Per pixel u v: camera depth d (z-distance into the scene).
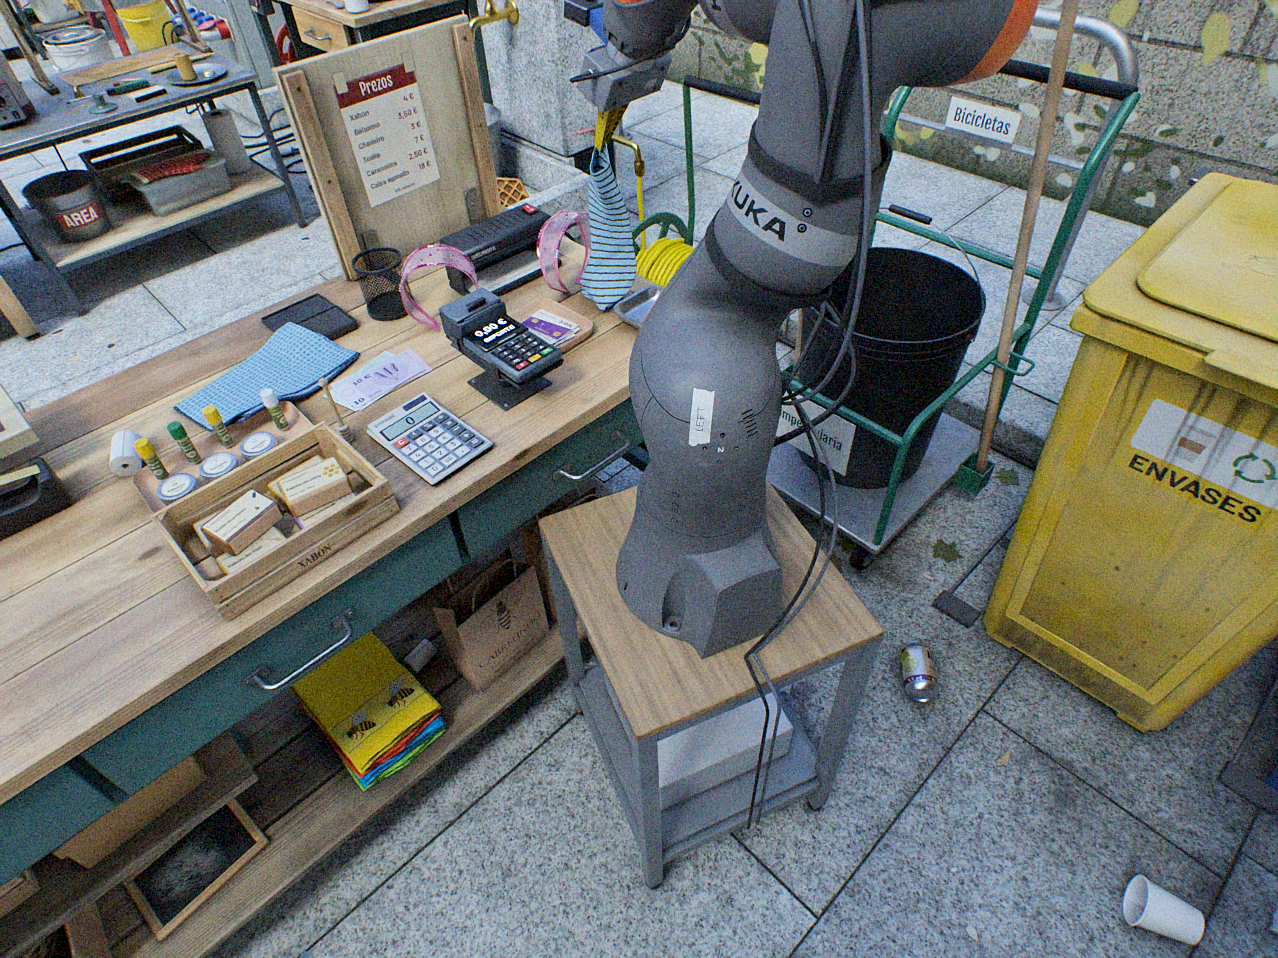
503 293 1.373
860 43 0.548
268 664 0.956
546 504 1.199
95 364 2.639
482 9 2.393
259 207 3.442
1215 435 1.110
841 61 0.573
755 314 0.835
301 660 0.993
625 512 1.225
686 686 1.005
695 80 2.069
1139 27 2.501
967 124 2.374
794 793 1.376
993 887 1.376
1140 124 2.636
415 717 1.365
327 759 1.402
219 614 0.903
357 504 0.946
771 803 1.365
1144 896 1.346
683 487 0.858
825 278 0.734
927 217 1.510
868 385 1.632
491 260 1.327
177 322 2.803
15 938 1.000
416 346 1.269
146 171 2.911
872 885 1.387
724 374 0.790
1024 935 1.321
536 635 1.534
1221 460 1.125
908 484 1.874
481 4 2.384
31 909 1.024
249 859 1.278
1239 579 1.210
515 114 2.549
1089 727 1.576
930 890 1.377
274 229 3.286
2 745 0.798
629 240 1.232
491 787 1.546
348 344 1.282
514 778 1.554
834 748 1.282
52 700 0.832
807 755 1.408
